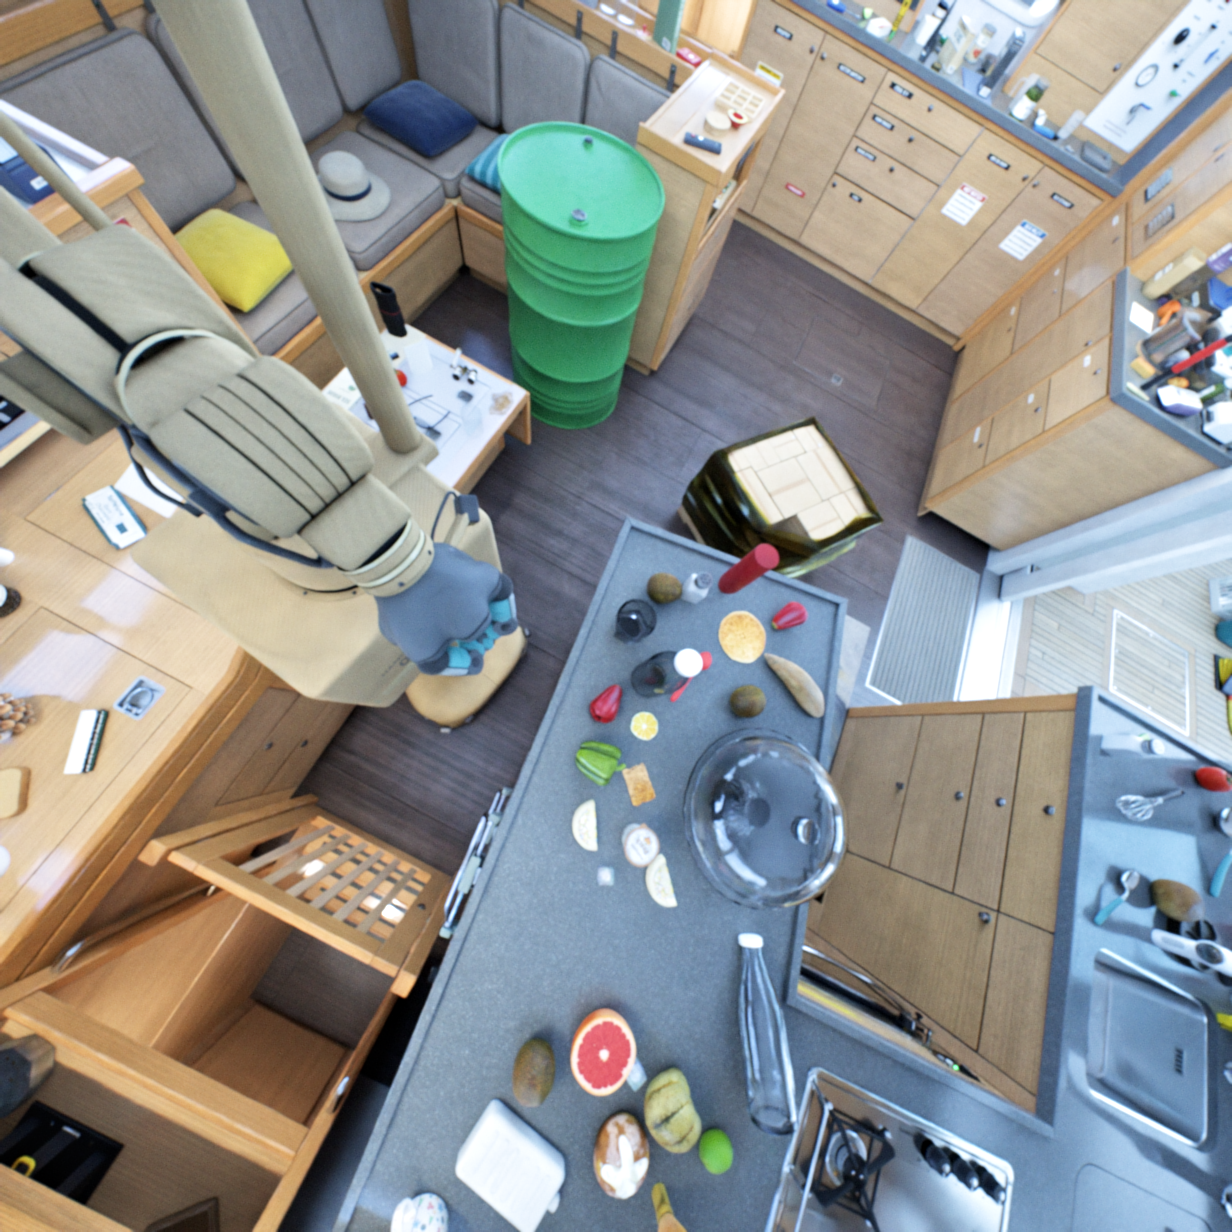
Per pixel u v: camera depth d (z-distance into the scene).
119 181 0.912
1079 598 2.448
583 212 1.302
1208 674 2.472
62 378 0.190
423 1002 1.397
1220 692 2.444
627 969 0.743
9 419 0.844
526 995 0.707
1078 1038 0.849
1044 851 1.022
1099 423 1.622
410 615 0.279
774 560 0.789
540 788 0.800
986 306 2.608
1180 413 1.534
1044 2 2.027
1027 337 2.205
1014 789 1.156
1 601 0.815
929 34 2.024
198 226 1.423
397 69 1.898
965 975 1.042
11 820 0.755
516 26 1.651
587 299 1.485
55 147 0.917
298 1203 0.954
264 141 0.282
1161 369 1.580
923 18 2.013
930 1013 1.069
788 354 2.571
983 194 2.224
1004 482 1.996
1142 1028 0.997
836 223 2.606
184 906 1.070
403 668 0.699
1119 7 1.760
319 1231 0.927
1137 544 1.801
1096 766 1.042
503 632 0.358
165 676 0.860
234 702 0.907
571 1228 0.635
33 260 0.181
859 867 1.487
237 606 0.523
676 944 0.768
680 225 1.615
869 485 2.391
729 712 0.908
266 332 1.506
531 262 1.409
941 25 1.874
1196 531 1.624
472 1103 0.656
